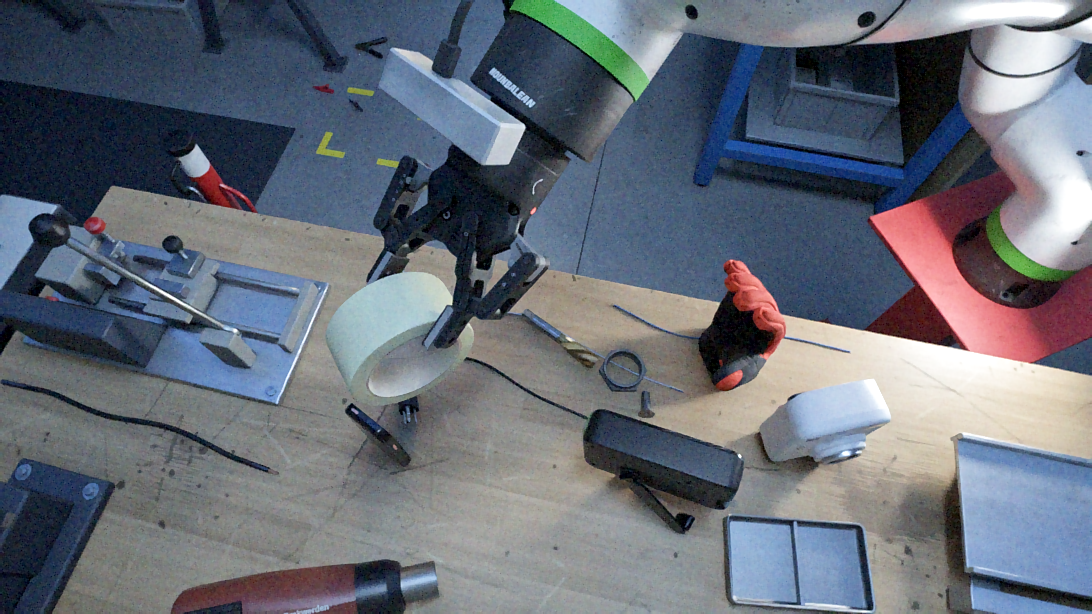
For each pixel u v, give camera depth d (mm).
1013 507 633
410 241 465
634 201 1971
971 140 1610
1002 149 799
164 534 667
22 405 737
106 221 862
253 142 2098
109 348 696
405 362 515
